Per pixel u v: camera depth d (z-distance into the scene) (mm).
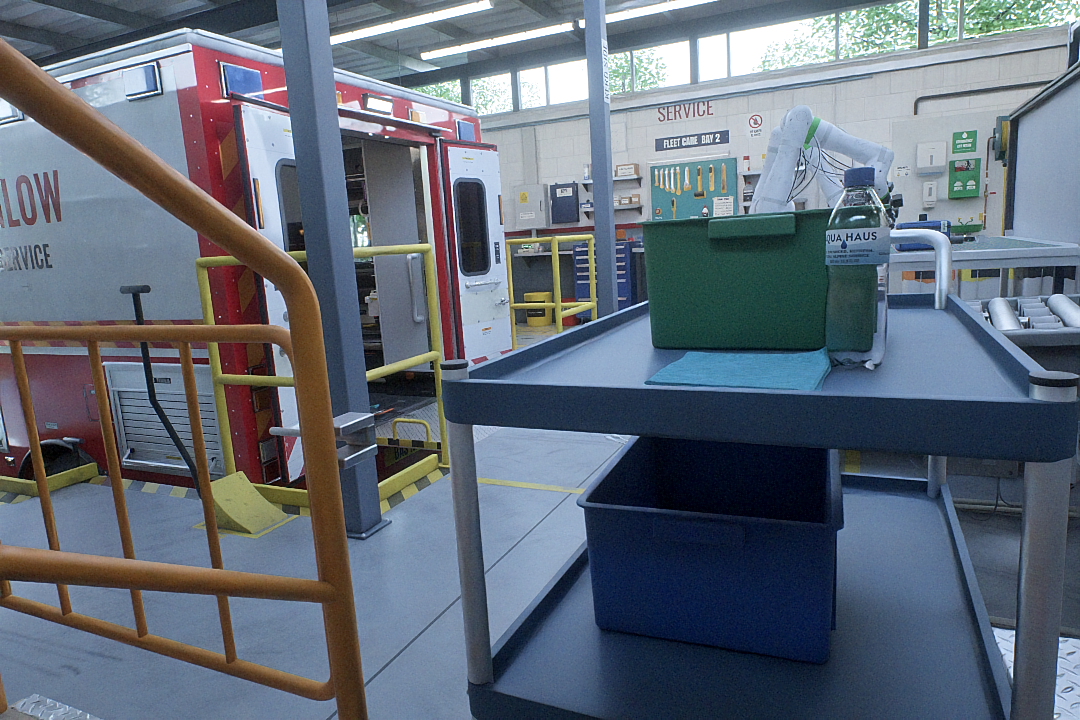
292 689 1048
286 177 3391
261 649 1875
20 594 2284
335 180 2406
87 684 1767
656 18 7608
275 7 5975
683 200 7746
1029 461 478
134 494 3210
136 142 647
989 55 6331
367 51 7950
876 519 1122
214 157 3016
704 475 1152
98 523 2875
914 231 1202
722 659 783
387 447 4148
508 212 8726
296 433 993
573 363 858
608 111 4935
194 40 2922
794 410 537
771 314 850
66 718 1371
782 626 765
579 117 8081
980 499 2555
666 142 7736
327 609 917
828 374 706
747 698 716
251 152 2999
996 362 696
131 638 1211
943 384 634
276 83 3326
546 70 8230
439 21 7291
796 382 645
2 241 3732
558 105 8181
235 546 2557
